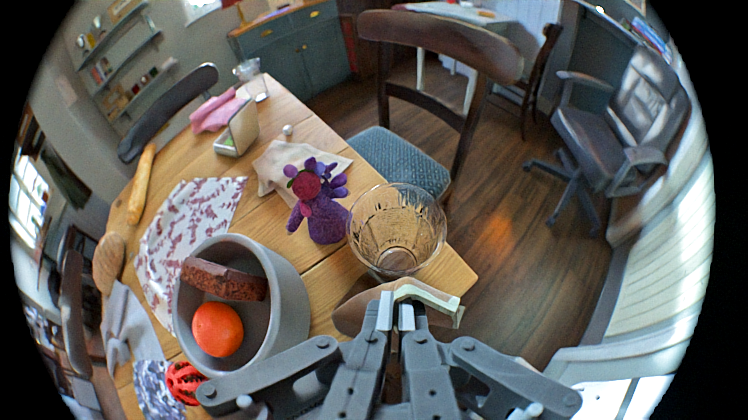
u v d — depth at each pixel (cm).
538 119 140.1
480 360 5.8
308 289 26.4
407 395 5.3
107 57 51.5
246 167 40.0
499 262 93.7
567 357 51.9
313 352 7.1
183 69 115.3
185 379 17.2
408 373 5.6
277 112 48.5
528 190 110.0
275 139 42.8
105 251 28.0
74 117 38.9
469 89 131.1
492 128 139.2
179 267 30.5
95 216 105.3
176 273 29.9
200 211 36.2
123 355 19.4
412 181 64.8
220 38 119.8
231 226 33.3
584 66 92.3
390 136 76.3
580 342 59.2
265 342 17.0
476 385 6.3
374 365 6.4
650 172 39.8
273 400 5.3
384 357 7.7
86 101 51.3
